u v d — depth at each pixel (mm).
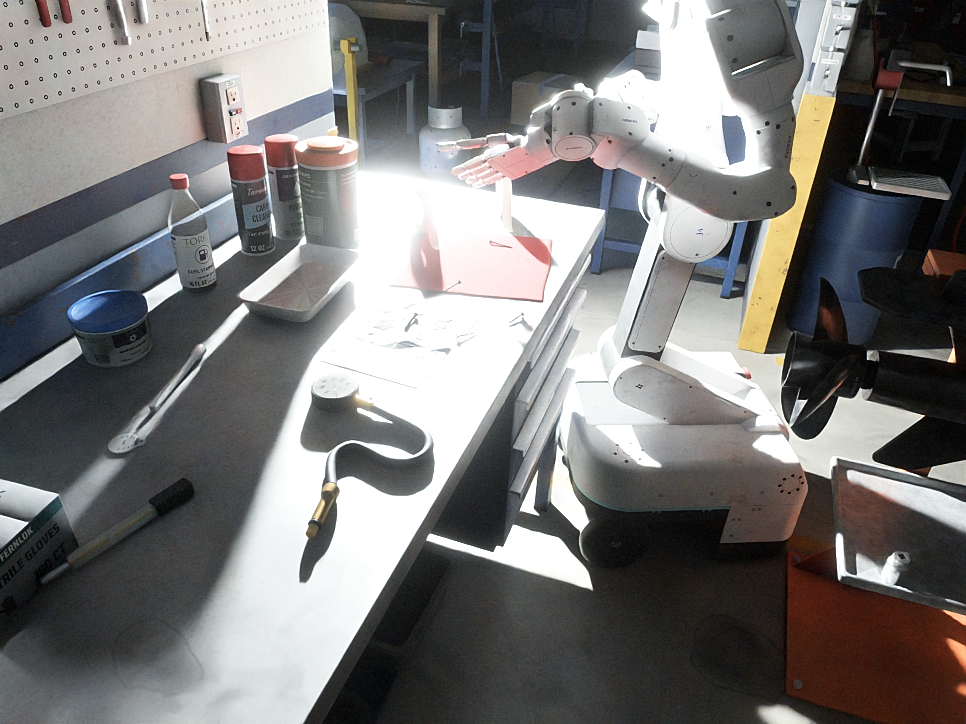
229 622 700
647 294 1671
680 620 1781
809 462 2303
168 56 1214
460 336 1158
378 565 767
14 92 962
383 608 752
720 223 1525
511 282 1330
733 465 1719
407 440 942
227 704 628
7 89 952
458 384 1053
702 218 1516
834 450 2358
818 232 2772
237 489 856
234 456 906
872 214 2584
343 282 1262
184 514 819
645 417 2076
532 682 1628
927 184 2439
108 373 1048
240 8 1358
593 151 1246
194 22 1253
